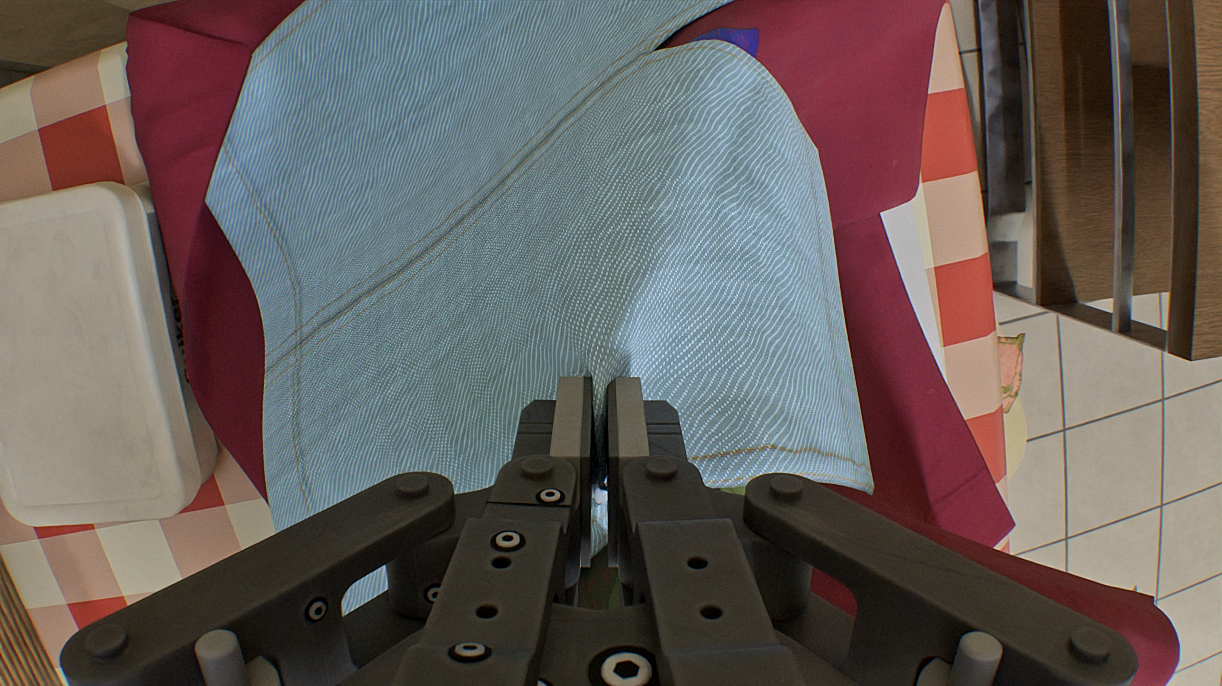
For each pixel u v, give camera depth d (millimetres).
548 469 119
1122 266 778
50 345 264
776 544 110
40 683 316
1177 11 627
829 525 107
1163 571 1236
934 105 301
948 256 314
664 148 190
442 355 217
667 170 185
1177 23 630
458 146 274
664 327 169
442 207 264
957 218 311
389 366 232
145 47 270
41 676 319
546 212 202
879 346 317
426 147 283
